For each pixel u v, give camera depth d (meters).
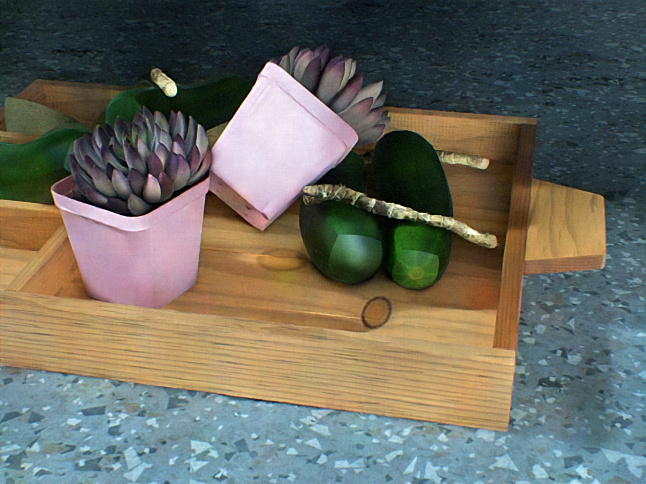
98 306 0.566
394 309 0.619
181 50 1.049
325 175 0.678
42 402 0.563
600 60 1.021
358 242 0.607
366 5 1.178
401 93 0.948
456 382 0.532
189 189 0.596
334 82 0.613
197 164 0.589
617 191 0.778
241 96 0.785
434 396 0.539
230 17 1.141
